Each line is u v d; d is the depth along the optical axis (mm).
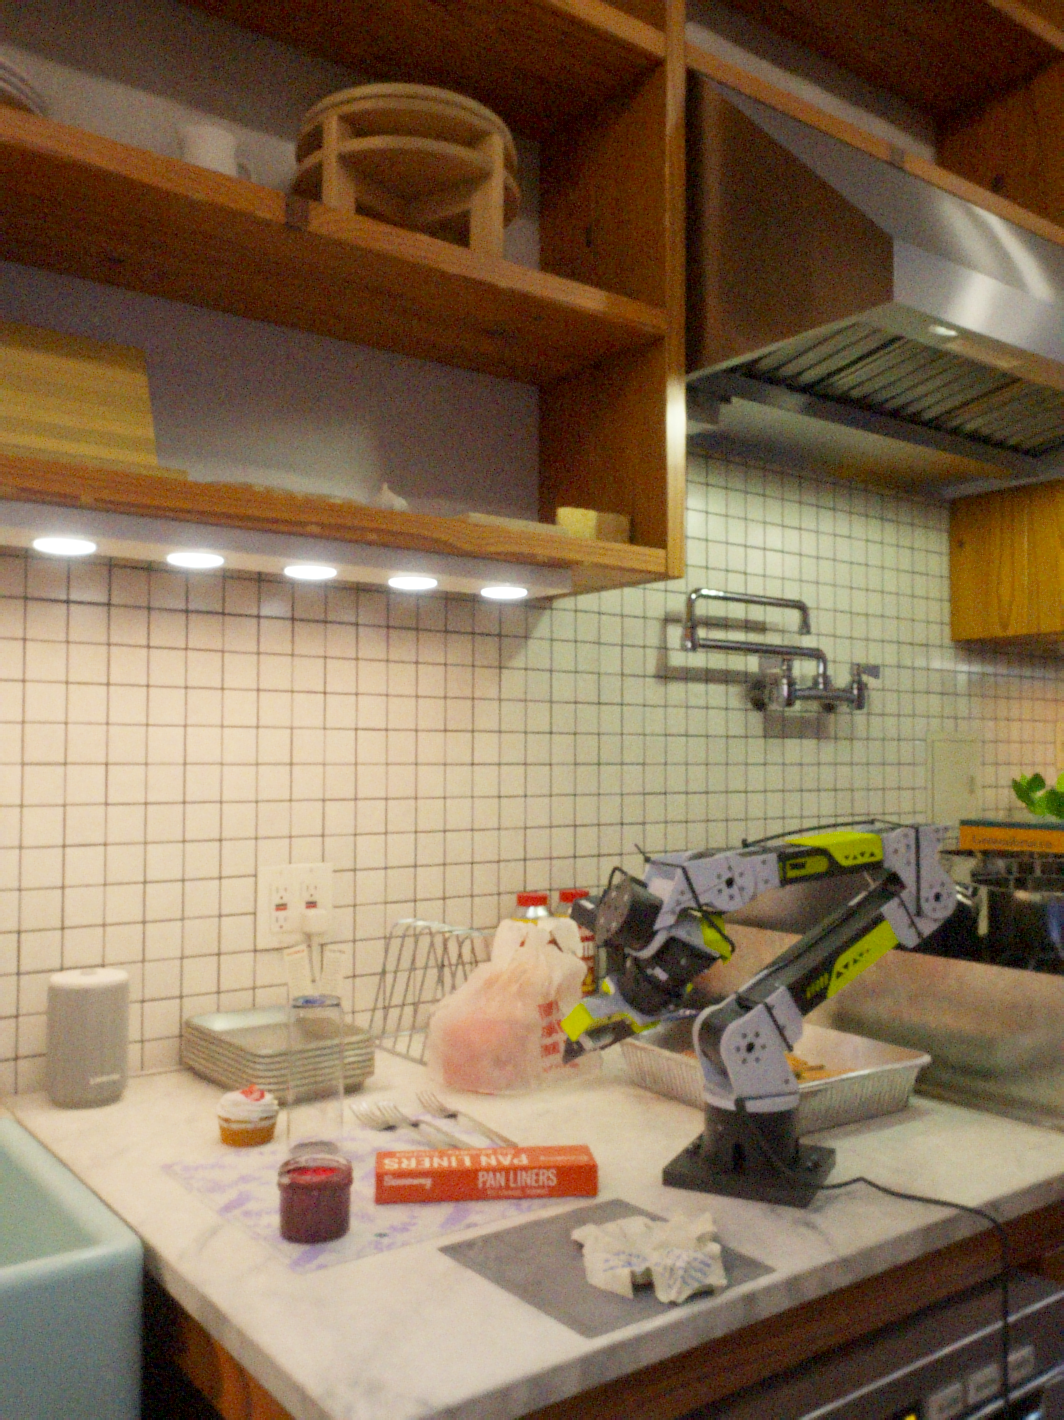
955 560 2659
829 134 1979
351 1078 1473
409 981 1704
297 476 1720
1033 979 1414
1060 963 1752
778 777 2319
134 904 1570
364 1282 953
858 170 1823
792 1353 1059
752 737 2278
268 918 1676
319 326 1714
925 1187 1170
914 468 2477
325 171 1533
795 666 2357
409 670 1829
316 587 1739
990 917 1839
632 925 1139
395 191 1624
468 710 1892
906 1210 1111
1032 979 1415
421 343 1783
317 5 1640
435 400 1864
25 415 1370
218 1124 1298
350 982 1755
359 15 1661
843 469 2454
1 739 1477
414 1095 1480
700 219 1777
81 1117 1384
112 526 1292
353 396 1778
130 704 1573
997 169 2558
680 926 1164
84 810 1535
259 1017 1645
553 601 1999
